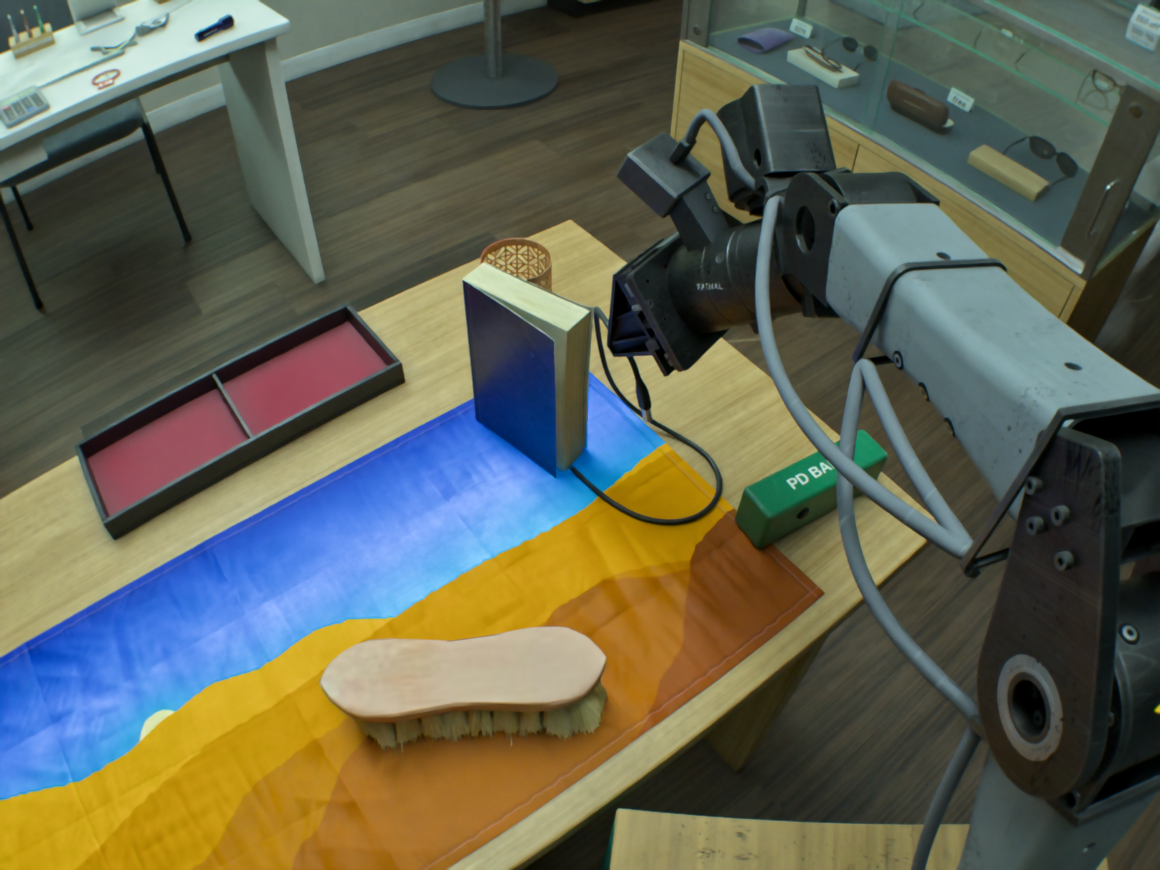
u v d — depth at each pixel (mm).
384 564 714
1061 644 218
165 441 790
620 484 774
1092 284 1438
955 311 286
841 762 1336
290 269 2166
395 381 845
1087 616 205
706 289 500
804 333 2030
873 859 521
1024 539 235
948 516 273
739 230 484
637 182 493
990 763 277
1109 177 1255
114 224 2343
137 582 690
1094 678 202
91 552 709
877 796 1293
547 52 3090
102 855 528
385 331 905
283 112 1730
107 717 604
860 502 766
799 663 987
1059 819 234
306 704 625
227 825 557
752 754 1285
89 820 545
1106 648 201
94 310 2071
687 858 526
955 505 1694
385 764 598
